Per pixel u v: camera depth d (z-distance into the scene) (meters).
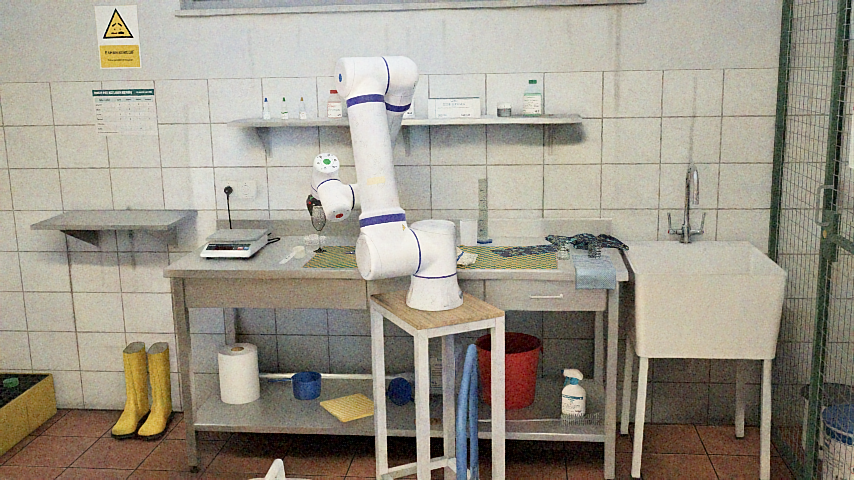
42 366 4.339
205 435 4.024
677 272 3.770
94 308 4.244
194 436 3.620
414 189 3.950
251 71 3.923
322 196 3.355
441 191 3.939
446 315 2.931
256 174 4.017
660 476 3.543
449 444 3.425
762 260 3.582
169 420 4.151
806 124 3.361
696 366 3.628
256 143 3.987
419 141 3.904
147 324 4.230
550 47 3.759
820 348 3.155
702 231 3.780
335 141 3.945
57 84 4.034
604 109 3.787
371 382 4.026
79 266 4.207
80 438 4.022
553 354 4.037
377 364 3.231
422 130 3.892
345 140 3.939
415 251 2.926
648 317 3.350
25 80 4.047
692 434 3.922
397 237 2.905
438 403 3.768
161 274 4.169
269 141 3.975
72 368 4.323
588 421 3.551
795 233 3.499
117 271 4.191
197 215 4.089
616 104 3.777
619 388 4.035
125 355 4.085
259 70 3.918
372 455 3.786
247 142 3.991
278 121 3.736
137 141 4.048
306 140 3.959
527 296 3.352
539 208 3.906
